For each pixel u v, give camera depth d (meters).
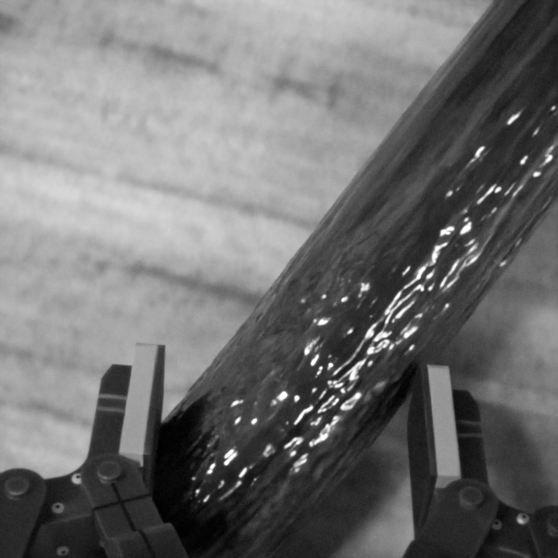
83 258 0.332
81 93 0.336
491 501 0.265
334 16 0.343
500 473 0.337
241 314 0.334
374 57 0.343
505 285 0.341
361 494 0.333
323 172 0.340
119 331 0.331
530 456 0.338
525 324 0.341
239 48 0.340
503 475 0.337
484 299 0.340
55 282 0.331
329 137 0.340
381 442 0.335
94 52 0.337
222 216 0.336
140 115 0.337
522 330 0.341
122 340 0.331
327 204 0.339
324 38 0.343
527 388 0.339
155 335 0.332
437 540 0.256
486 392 0.338
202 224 0.336
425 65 0.344
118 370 0.294
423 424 0.287
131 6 0.339
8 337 0.329
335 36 0.343
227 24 0.341
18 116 0.334
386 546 0.333
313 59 0.342
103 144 0.335
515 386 0.339
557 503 0.337
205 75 0.339
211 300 0.334
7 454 0.326
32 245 0.331
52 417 0.328
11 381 0.328
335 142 0.340
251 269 0.336
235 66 0.340
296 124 0.340
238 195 0.337
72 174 0.334
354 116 0.342
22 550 0.245
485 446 0.337
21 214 0.332
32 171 0.333
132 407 0.280
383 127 0.342
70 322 0.330
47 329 0.330
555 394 0.340
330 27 0.343
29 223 0.332
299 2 0.343
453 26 0.346
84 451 0.328
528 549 0.261
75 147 0.334
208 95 0.339
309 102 0.341
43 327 0.330
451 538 0.257
